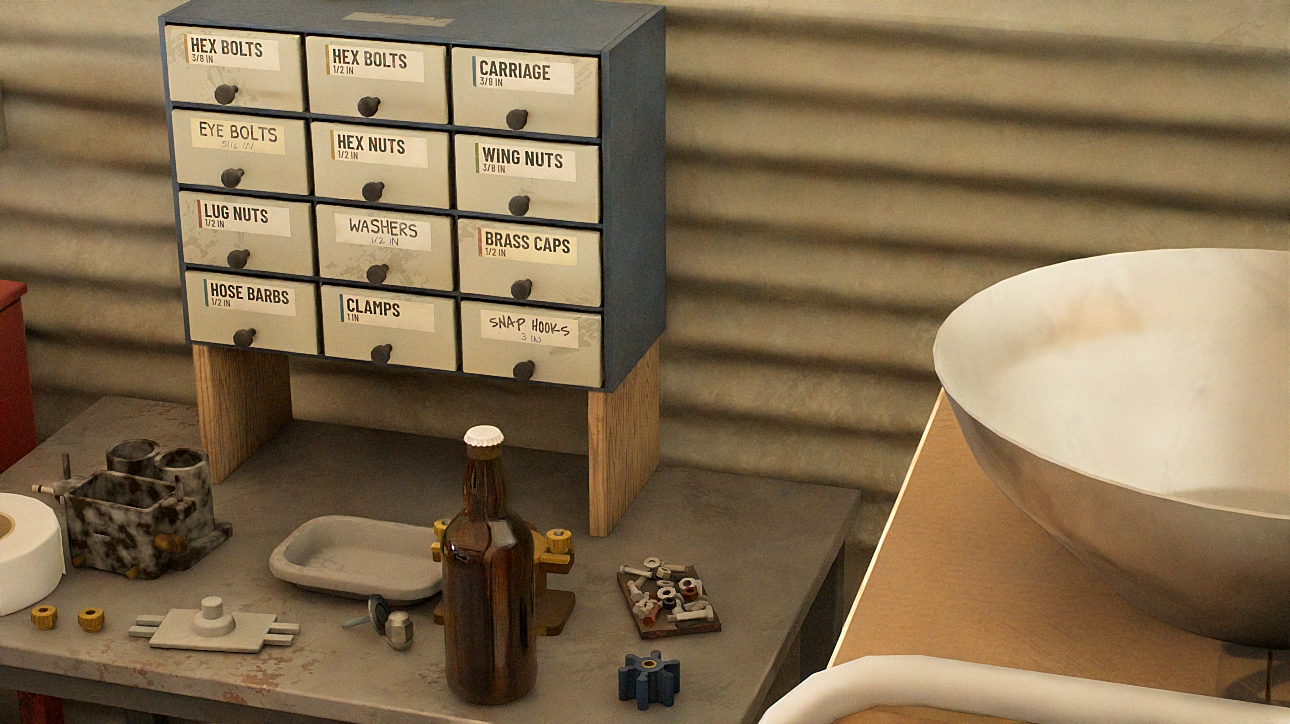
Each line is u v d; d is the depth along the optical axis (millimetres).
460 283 2129
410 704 1912
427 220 2115
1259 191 2102
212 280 2207
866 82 2177
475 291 2127
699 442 2381
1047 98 2130
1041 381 1205
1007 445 1024
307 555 2142
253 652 1988
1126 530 995
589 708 1905
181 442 2400
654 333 2245
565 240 2080
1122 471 1202
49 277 2544
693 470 2331
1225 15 2066
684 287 2321
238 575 2125
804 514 2237
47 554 2082
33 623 2028
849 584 2387
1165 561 994
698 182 2281
